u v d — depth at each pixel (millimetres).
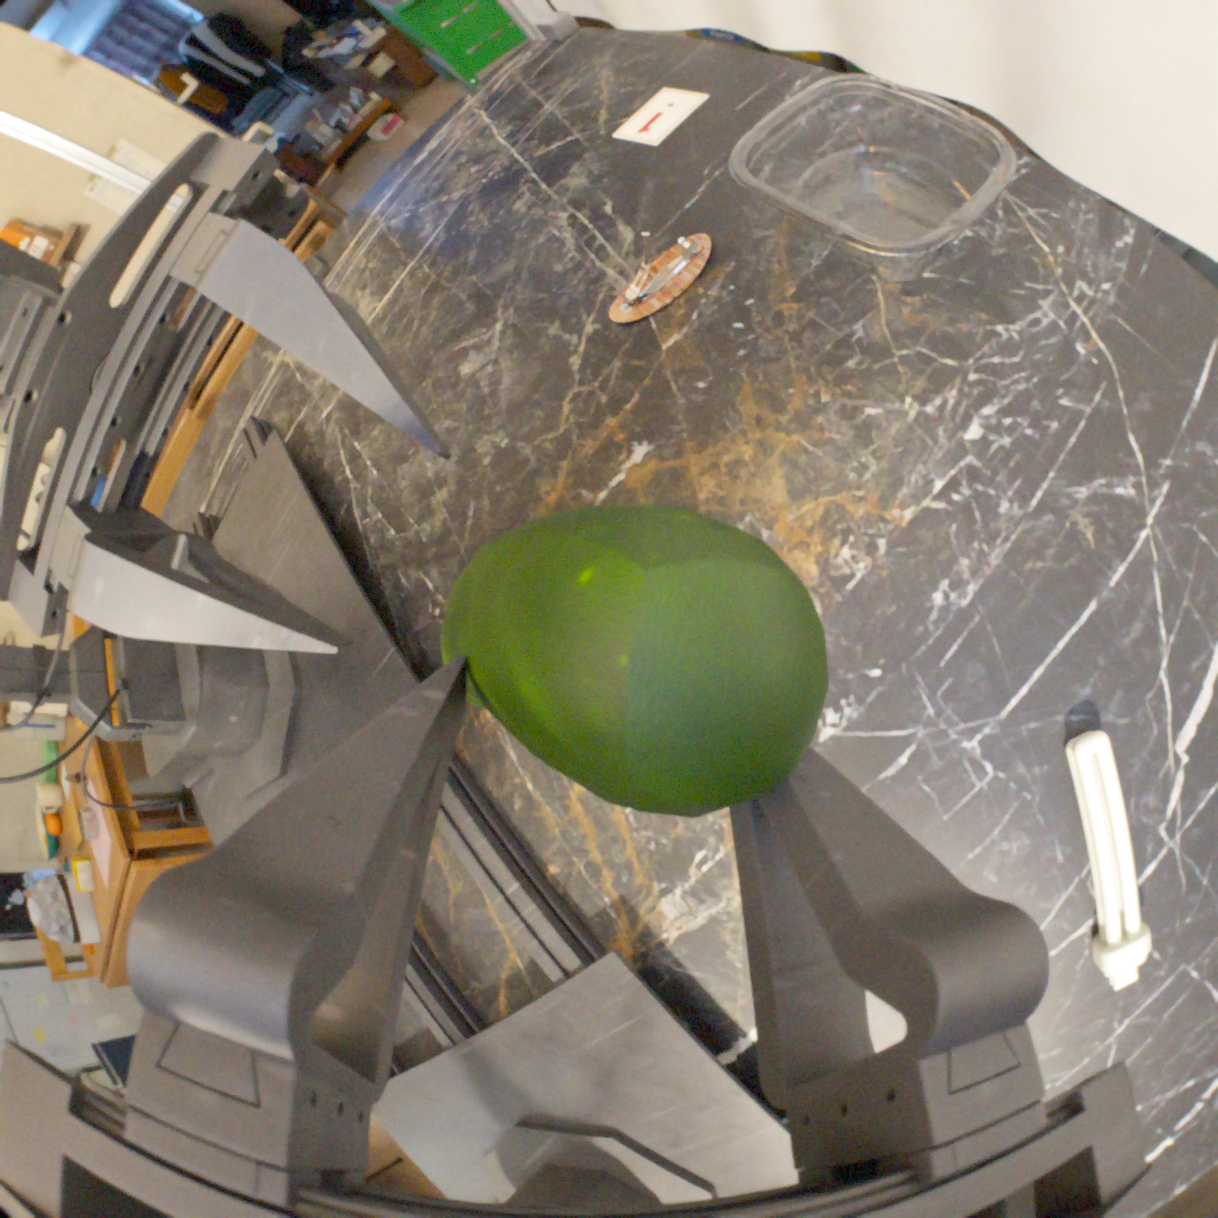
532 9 481
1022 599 279
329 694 440
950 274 309
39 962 1645
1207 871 195
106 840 963
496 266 475
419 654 449
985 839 270
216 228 100
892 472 319
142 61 1987
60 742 1224
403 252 543
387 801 70
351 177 2164
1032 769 264
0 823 1213
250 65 2181
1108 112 178
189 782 531
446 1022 367
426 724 86
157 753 491
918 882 68
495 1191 314
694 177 400
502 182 496
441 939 412
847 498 329
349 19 1717
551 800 386
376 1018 69
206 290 96
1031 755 266
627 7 426
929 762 291
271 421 602
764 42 385
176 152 645
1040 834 256
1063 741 258
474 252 491
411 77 1991
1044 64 188
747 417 360
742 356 366
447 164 546
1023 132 273
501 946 389
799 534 339
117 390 108
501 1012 382
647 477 385
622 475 393
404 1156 1370
